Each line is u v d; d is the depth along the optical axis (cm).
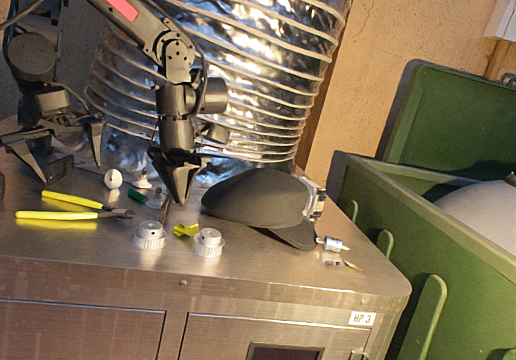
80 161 91.5
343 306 63.5
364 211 129.1
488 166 179.3
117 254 57.2
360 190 133.4
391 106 164.2
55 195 69.2
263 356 68.7
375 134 167.1
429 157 173.1
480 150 172.8
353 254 77.3
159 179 91.1
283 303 61.5
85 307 55.4
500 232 106.5
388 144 154.5
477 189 123.9
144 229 60.1
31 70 57.0
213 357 62.3
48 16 66.7
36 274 52.5
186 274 56.5
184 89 60.5
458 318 84.4
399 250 107.9
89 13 156.4
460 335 83.4
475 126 164.2
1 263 51.1
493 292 76.4
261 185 72.0
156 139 93.5
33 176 77.1
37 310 54.3
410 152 170.2
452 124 162.6
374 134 167.0
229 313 60.3
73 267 53.1
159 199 76.5
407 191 109.4
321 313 63.4
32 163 62.2
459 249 86.3
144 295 56.6
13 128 103.6
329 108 159.6
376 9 150.1
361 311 64.8
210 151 95.7
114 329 57.4
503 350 73.2
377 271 72.5
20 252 52.3
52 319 55.1
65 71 161.7
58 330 55.9
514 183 118.3
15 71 58.3
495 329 75.2
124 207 73.1
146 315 57.6
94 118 68.9
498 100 157.5
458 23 157.6
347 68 155.5
